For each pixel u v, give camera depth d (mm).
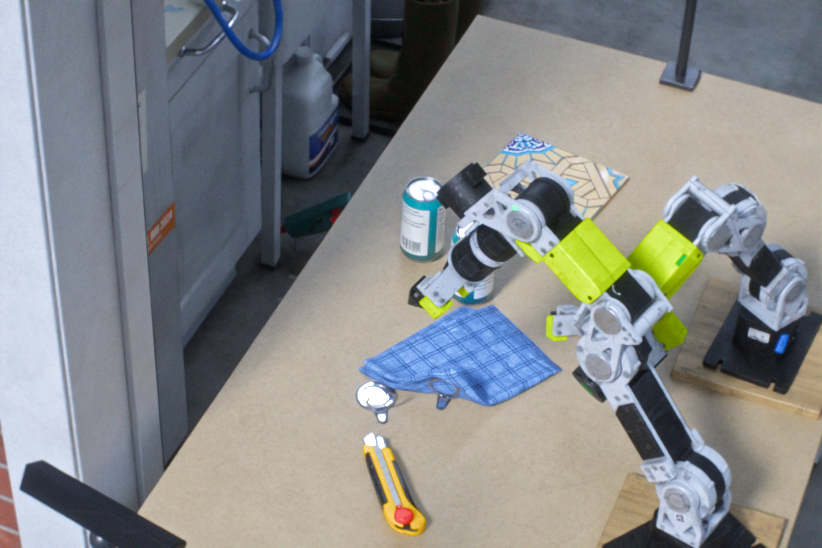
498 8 4730
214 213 3523
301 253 3974
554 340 2421
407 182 2871
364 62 4118
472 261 2198
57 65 1925
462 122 2995
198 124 3323
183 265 3447
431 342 2594
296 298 2661
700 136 2991
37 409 2231
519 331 2622
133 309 2278
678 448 2195
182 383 3399
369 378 2542
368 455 2409
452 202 2175
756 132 3006
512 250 2168
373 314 2640
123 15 2015
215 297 3840
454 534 2334
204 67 3271
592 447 2457
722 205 2266
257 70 3521
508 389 2520
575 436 2471
